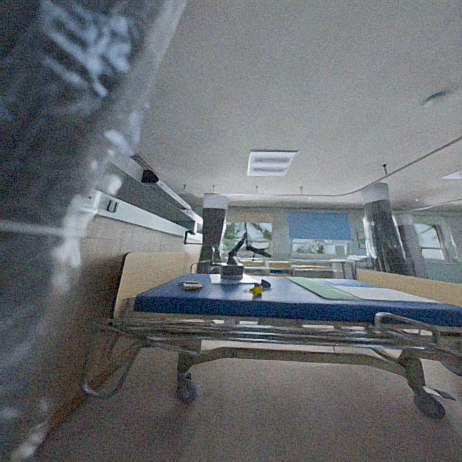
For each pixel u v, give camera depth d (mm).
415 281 1155
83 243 753
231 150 1754
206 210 2514
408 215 3377
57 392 672
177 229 1782
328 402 826
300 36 812
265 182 2535
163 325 833
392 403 832
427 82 1007
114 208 876
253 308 833
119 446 615
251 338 751
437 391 793
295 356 843
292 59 910
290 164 1973
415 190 2654
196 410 763
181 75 1013
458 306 869
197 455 596
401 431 700
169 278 1457
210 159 1941
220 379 951
